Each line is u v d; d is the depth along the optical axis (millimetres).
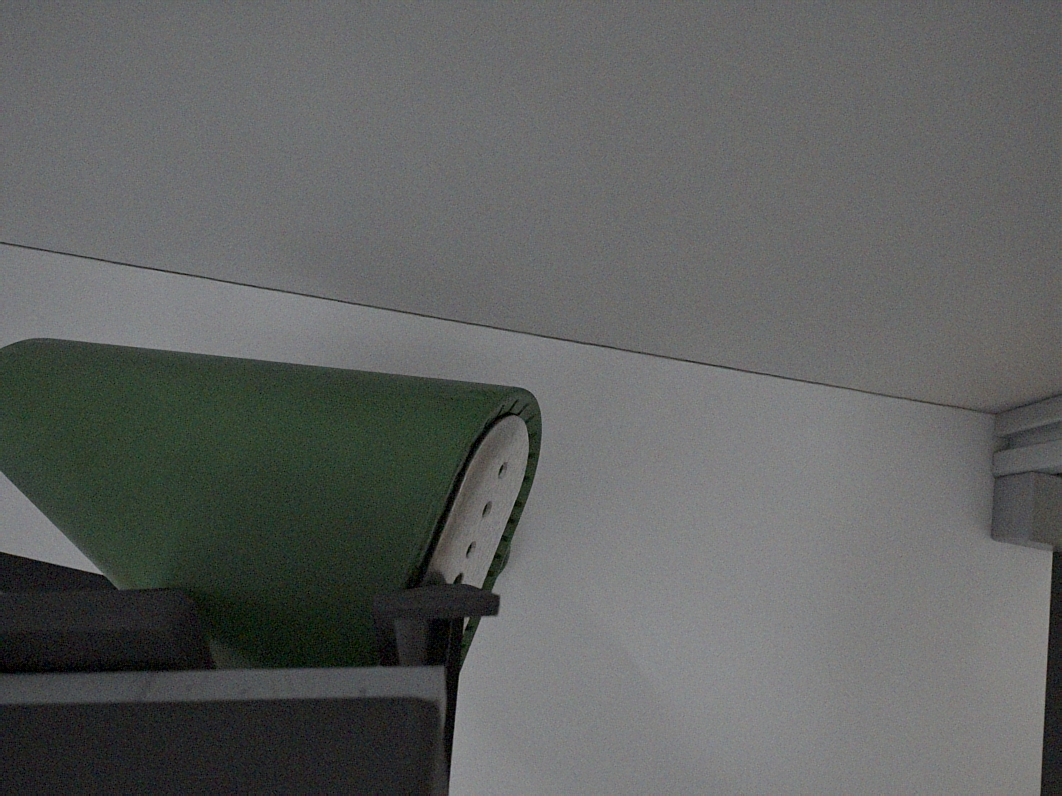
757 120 199
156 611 93
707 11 164
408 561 172
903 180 214
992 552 414
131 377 224
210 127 266
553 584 423
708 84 188
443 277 382
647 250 298
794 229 256
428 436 182
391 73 211
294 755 80
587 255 315
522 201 276
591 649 414
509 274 358
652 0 163
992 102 174
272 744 81
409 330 460
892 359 371
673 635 413
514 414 212
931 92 175
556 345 453
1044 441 381
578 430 441
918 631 407
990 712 397
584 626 417
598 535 427
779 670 407
